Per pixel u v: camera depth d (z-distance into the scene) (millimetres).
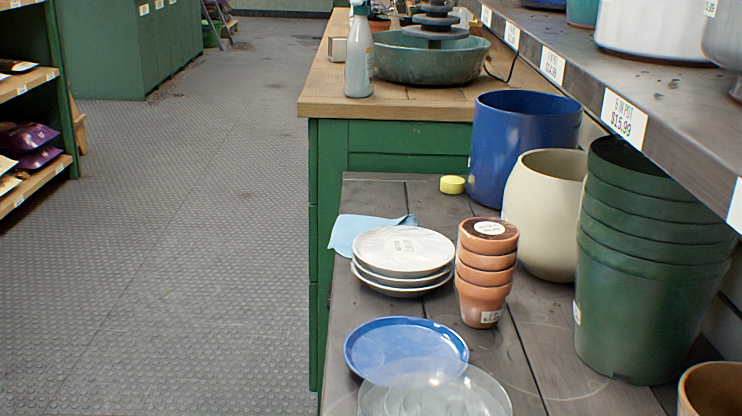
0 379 1901
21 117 3265
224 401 1846
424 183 1371
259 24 8709
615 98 481
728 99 468
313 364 1683
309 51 6982
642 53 589
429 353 797
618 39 604
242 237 2810
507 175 1206
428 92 1515
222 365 1996
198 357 2028
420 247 969
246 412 1808
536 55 706
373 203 1264
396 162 1461
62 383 1894
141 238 2769
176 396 1859
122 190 3250
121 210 3027
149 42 4913
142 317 2221
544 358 821
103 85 4802
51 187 3255
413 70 1514
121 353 2034
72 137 3297
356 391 751
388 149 1445
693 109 438
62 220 2907
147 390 1879
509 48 2153
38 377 1915
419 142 1439
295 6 9333
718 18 438
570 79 588
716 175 343
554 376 789
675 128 394
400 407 729
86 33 4657
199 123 4367
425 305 927
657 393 766
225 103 4870
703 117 419
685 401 559
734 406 621
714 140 372
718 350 852
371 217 1155
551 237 929
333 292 953
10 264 2527
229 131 4224
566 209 909
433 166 1465
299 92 5266
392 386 722
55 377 1918
